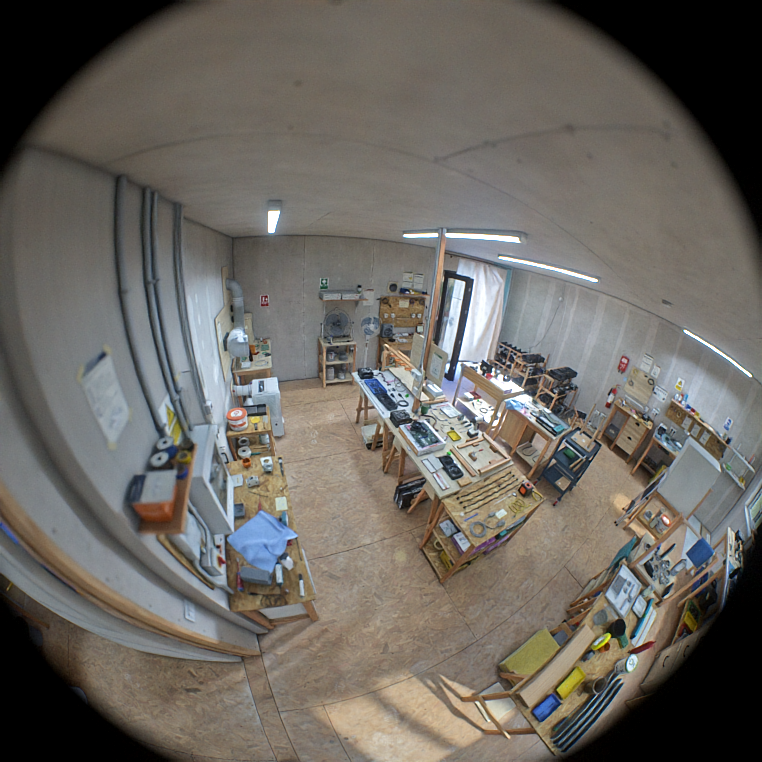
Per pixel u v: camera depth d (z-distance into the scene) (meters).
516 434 2.959
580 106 0.111
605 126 0.117
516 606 1.354
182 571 0.562
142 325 0.628
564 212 0.579
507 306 5.681
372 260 4.077
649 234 0.345
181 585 0.564
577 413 3.574
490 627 1.235
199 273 1.594
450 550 1.571
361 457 3.033
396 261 4.231
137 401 0.577
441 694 0.786
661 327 2.185
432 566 1.817
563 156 0.267
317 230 2.813
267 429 2.351
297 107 0.271
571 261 1.524
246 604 0.841
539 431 2.550
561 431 2.408
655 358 2.383
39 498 0.163
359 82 0.204
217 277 2.265
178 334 0.987
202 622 0.616
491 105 0.206
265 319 3.905
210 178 0.581
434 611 1.437
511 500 1.593
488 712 0.490
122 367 0.501
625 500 2.095
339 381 4.470
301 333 4.255
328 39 0.105
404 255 4.223
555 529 1.999
